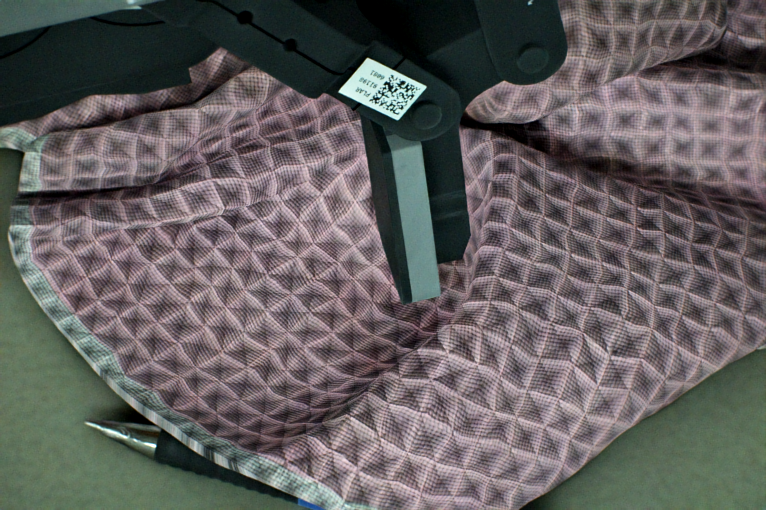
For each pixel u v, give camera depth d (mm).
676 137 552
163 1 323
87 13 257
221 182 526
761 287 520
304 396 514
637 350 501
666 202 530
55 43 335
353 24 344
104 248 535
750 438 521
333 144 528
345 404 498
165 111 523
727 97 544
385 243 395
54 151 525
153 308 527
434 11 363
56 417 515
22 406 516
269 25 334
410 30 363
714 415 524
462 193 379
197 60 344
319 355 520
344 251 537
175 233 539
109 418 516
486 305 494
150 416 507
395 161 365
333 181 539
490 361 490
